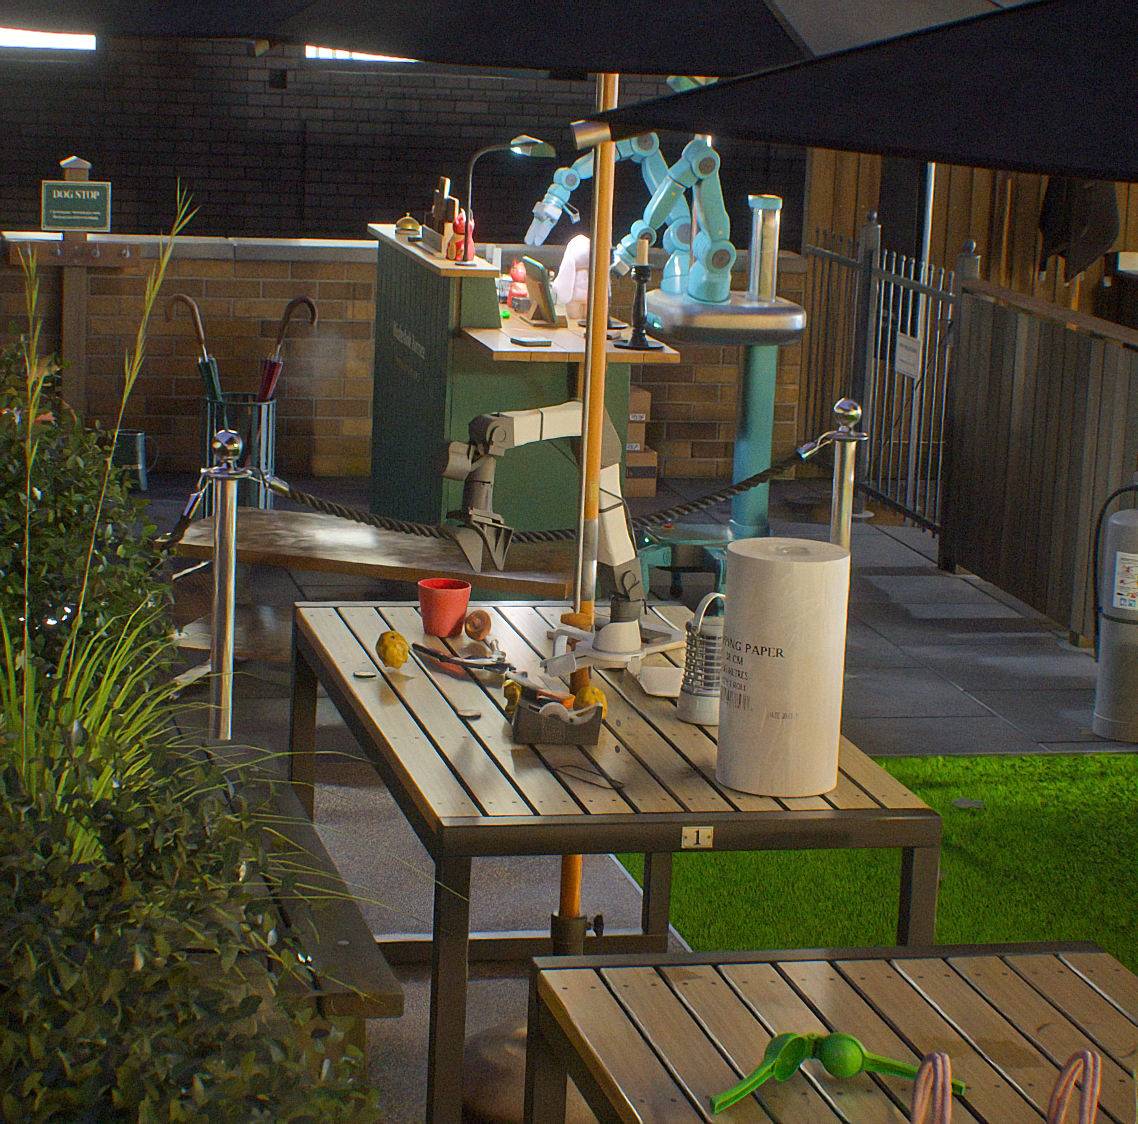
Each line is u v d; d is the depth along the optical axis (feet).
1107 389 31.713
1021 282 42.465
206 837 11.370
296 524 29.358
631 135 9.982
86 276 39.177
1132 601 28.612
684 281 32.877
